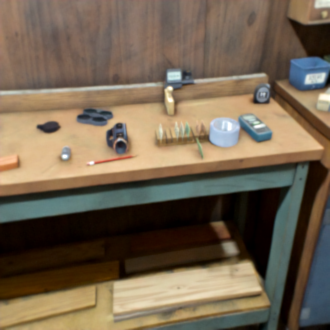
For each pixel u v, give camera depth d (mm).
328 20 1312
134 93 1393
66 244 1721
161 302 1389
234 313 1417
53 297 1448
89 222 1732
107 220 1747
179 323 1382
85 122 1262
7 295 1470
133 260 1598
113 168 1014
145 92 1399
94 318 1385
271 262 1387
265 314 1448
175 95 1428
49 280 1519
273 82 1564
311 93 1413
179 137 1114
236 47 1460
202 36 1414
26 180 969
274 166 1113
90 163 1027
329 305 1484
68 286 1504
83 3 1287
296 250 1473
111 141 1072
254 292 1436
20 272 1585
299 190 1167
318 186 1271
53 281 1514
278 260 1319
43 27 1301
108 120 1289
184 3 1346
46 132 1203
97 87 1380
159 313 1396
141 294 1422
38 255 1640
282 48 1500
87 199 1045
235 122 1149
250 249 2022
